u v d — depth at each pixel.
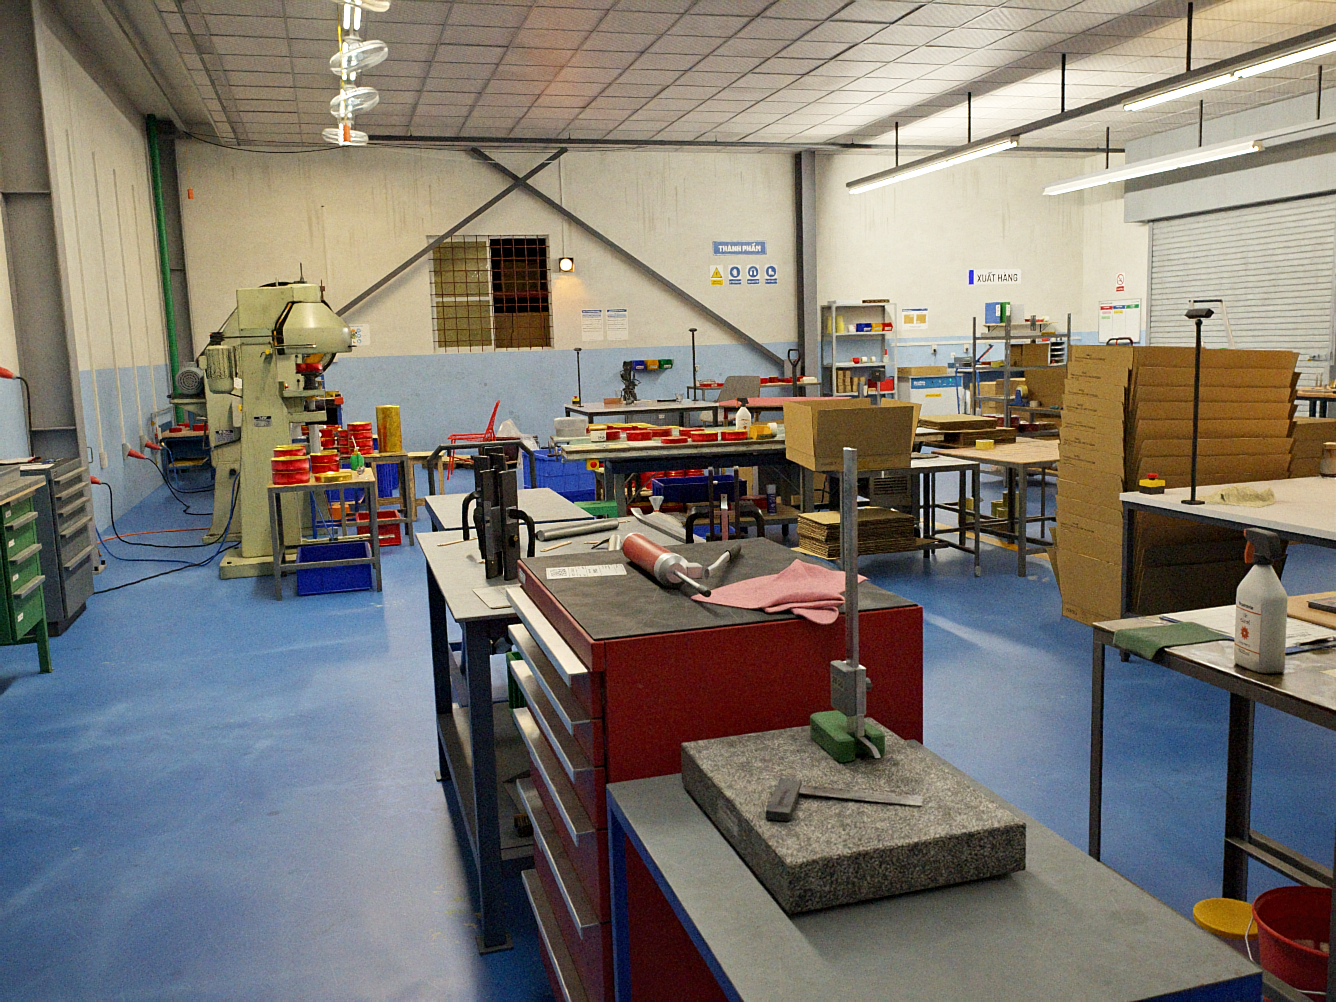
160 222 13.102
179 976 2.545
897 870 1.270
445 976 2.509
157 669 5.050
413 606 6.115
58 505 5.689
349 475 6.458
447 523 3.786
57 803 3.561
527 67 10.346
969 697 4.292
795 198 15.843
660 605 1.871
